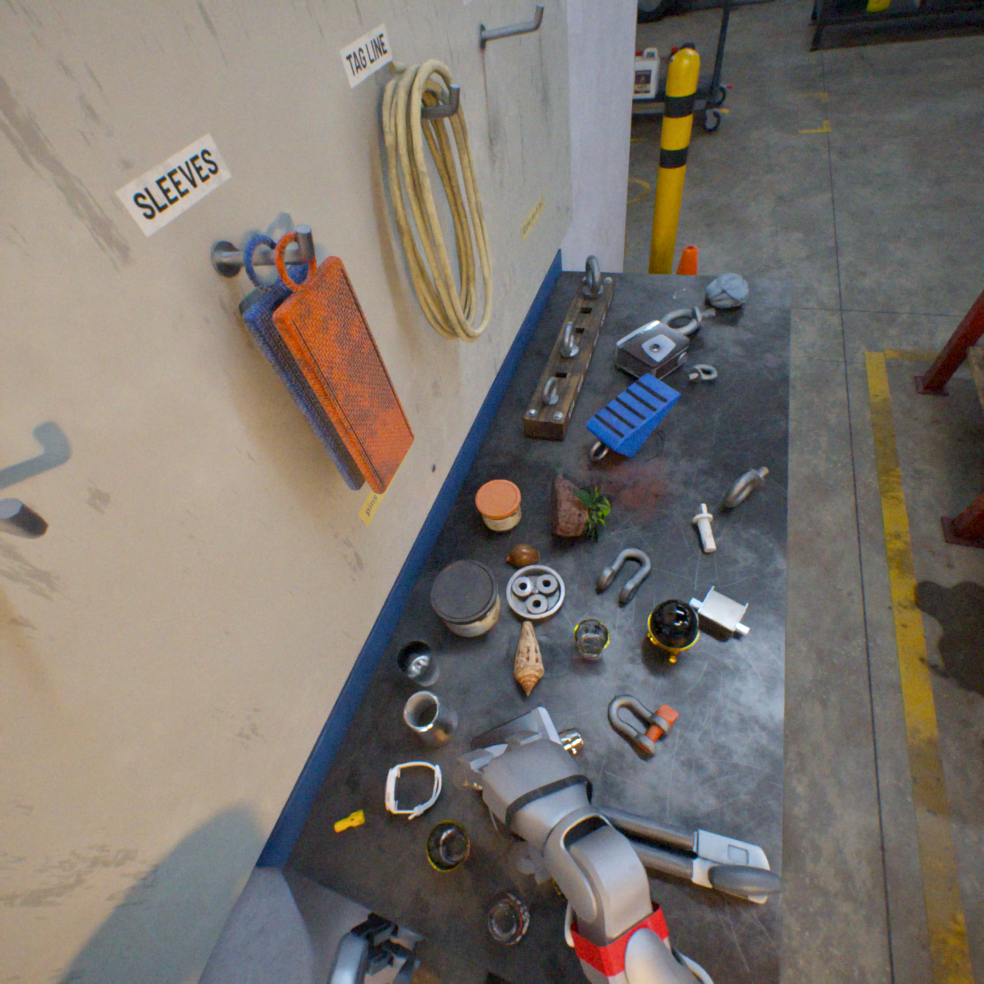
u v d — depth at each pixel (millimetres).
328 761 664
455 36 582
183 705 388
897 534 1630
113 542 316
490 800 439
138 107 285
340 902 795
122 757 348
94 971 356
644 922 356
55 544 285
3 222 240
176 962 429
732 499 780
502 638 745
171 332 327
